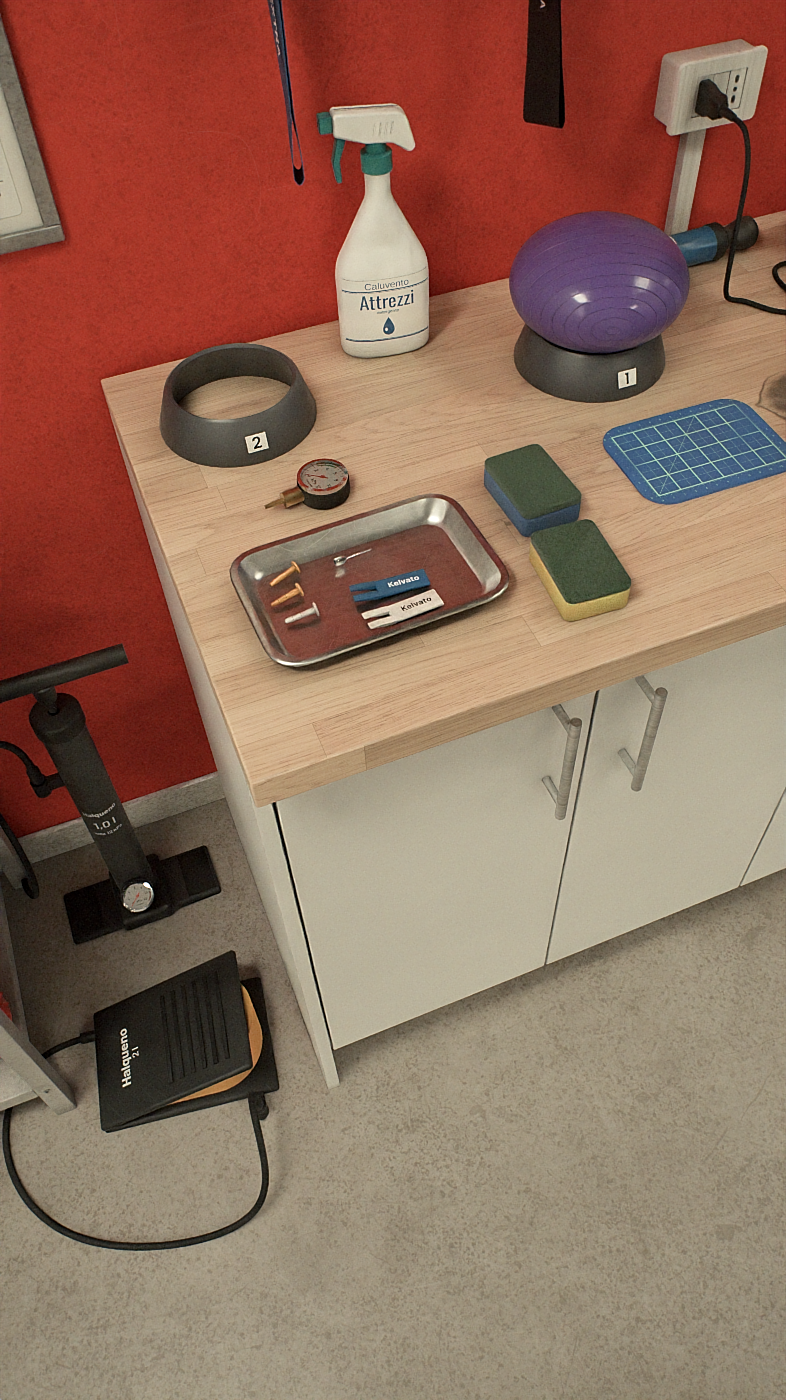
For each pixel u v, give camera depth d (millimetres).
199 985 1595
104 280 1144
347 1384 1355
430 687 910
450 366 1206
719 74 1189
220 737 1163
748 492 1054
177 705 1709
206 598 987
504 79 1145
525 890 1318
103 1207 1499
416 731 889
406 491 1072
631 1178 1500
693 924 1743
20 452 1261
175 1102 1575
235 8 995
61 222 1081
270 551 997
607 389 1145
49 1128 1571
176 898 1788
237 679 923
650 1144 1528
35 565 1393
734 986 1674
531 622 954
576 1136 1539
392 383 1189
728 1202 1476
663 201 1342
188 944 1751
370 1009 1416
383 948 1286
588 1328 1385
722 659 1076
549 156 1235
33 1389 1361
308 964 1239
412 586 976
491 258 1309
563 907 1407
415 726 885
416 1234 1464
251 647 946
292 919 1140
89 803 1518
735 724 1197
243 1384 1358
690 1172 1502
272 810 967
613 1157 1519
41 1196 1511
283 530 1042
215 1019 1553
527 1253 1444
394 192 1195
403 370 1204
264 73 1048
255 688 916
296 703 904
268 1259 1450
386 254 1126
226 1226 1468
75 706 1398
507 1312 1400
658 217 1357
